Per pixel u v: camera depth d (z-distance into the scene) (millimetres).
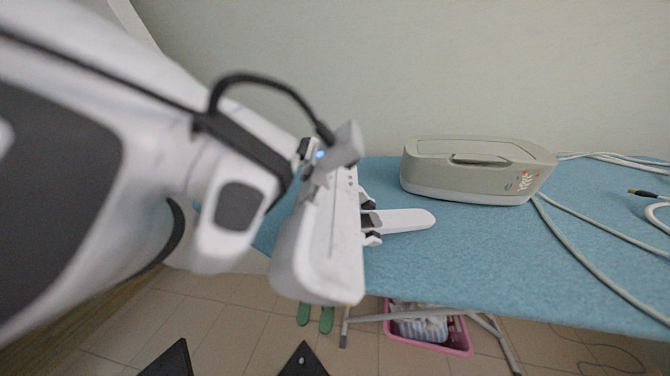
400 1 309
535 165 212
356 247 147
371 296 885
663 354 597
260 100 476
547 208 259
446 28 322
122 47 78
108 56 73
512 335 715
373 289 185
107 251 72
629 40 294
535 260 195
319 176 132
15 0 62
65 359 774
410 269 199
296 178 407
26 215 51
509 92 370
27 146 51
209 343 779
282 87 84
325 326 784
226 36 389
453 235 233
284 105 474
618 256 191
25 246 52
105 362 754
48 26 65
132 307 941
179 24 389
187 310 904
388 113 441
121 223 76
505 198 249
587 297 161
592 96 351
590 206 255
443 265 199
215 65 435
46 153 54
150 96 65
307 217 117
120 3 280
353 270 131
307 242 107
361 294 124
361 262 142
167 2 367
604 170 328
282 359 713
